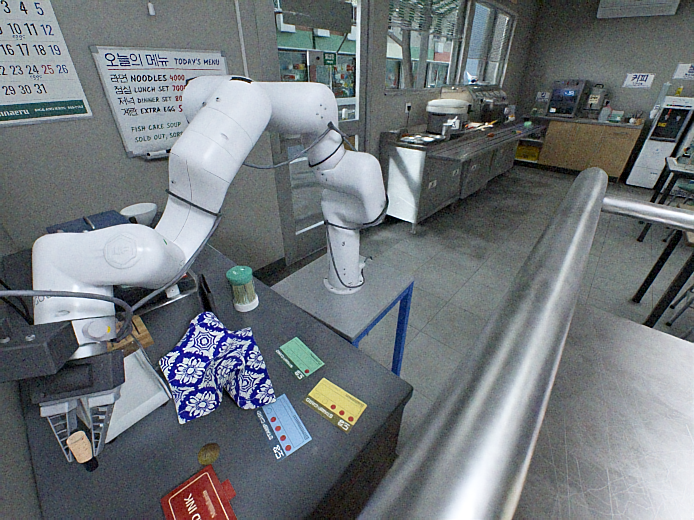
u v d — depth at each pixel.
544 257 0.136
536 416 0.076
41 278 0.315
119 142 1.422
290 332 0.641
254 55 1.751
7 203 1.205
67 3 1.126
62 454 0.422
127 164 1.480
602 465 0.211
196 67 1.540
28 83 1.127
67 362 0.324
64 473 0.401
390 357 1.758
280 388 0.524
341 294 0.875
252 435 0.454
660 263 2.004
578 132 4.827
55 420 0.325
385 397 0.510
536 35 5.068
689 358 0.293
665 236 3.137
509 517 0.061
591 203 0.197
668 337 0.318
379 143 2.951
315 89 0.481
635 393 0.260
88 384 0.320
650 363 0.288
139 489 0.388
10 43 1.054
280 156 2.159
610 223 3.415
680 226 0.319
